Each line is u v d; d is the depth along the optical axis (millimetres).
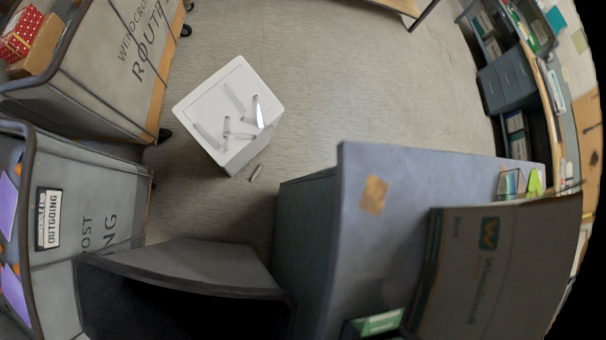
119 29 605
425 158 325
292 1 1529
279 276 785
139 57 785
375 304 265
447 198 306
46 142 374
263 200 1179
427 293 234
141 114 877
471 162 323
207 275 520
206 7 1500
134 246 841
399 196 309
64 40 364
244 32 1436
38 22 483
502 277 97
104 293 473
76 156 487
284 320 408
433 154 327
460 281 174
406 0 1348
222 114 682
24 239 265
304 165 1226
